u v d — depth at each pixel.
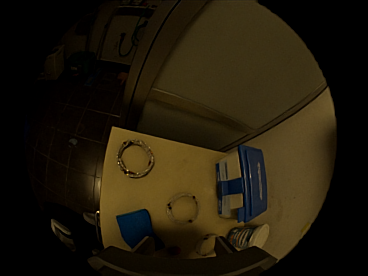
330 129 0.106
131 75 0.210
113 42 0.973
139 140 0.268
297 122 0.251
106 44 0.968
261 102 0.257
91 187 0.796
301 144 0.229
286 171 0.265
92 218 0.568
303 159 0.213
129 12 0.623
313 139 0.184
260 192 0.246
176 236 0.230
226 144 0.483
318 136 0.163
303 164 0.209
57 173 0.639
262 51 0.137
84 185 0.767
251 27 0.100
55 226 0.241
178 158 0.314
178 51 0.170
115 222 0.189
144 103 0.290
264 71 0.176
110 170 0.231
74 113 0.912
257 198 0.235
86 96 1.033
